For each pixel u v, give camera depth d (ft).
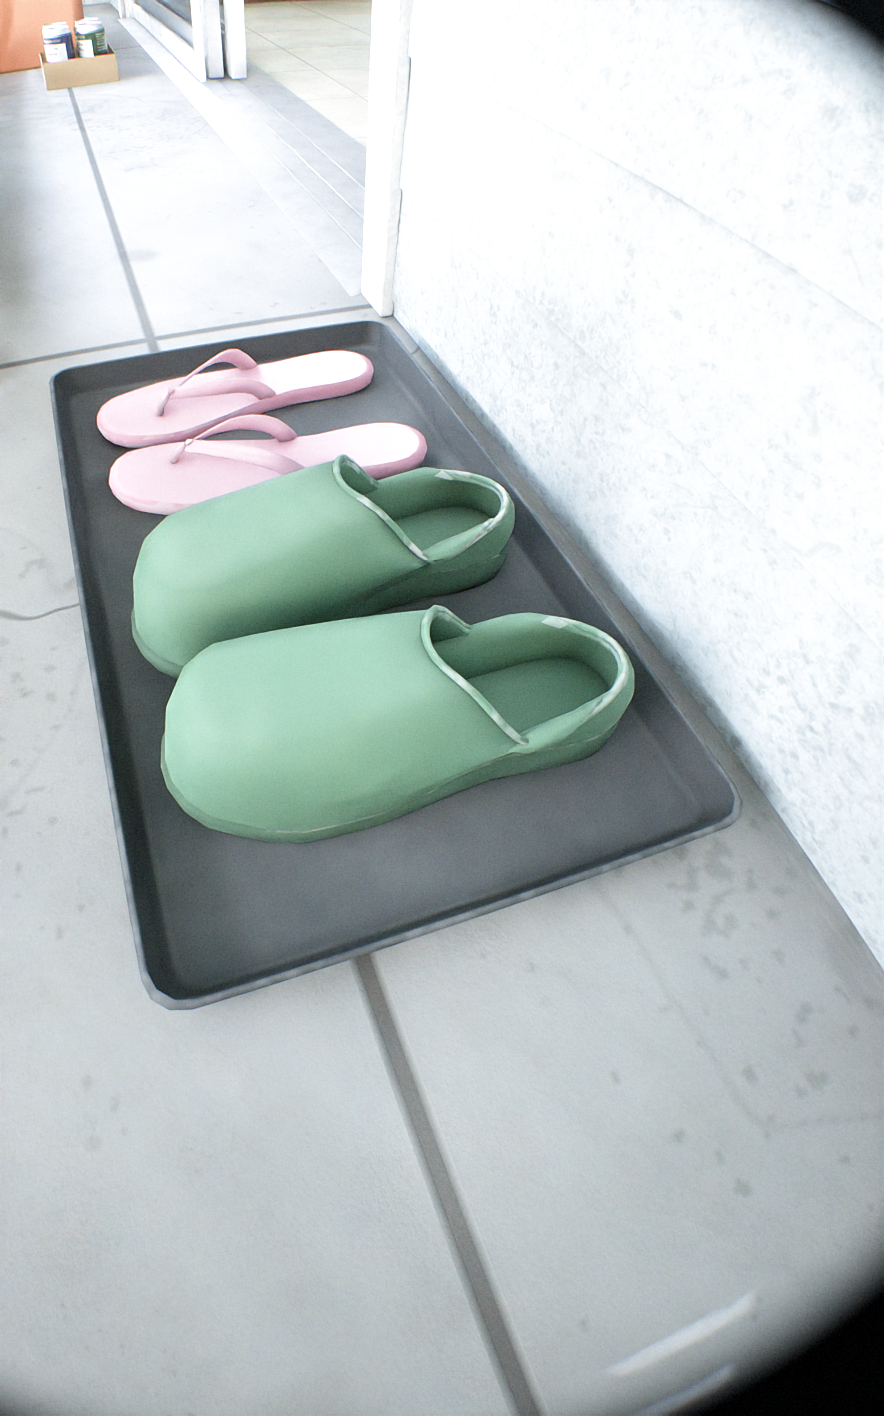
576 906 1.242
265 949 1.185
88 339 2.440
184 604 1.333
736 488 1.240
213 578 1.330
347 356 2.239
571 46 1.289
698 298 1.210
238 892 1.244
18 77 5.339
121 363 2.184
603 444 1.591
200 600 1.331
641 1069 1.077
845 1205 0.934
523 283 1.701
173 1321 0.872
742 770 1.409
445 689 1.137
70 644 1.598
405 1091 1.063
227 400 2.097
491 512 1.701
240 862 1.277
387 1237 0.942
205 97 4.568
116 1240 0.933
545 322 1.683
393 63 1.909
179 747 1.175
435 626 1.324
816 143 0.893
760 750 1.338
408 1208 0.965
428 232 2.113
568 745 1.329
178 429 2.007
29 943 1.195
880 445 0.958
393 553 1.456
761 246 1.040
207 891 1.245
